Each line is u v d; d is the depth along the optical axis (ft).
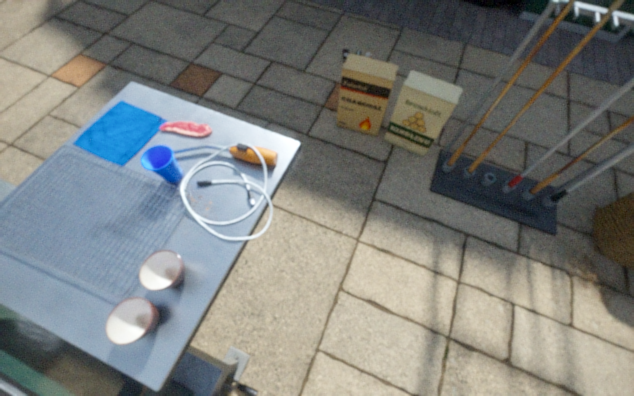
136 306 1.708
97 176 2.226
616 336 4.545
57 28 7.802
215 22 8.183
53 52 7.323
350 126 6.303
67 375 1.966
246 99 6.764
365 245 5.129
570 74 7.611
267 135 2.480
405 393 4.091
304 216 5.361
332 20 8.422
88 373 2.119
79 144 2.357
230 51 7.585
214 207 2.133
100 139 2.380
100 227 2.028
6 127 6.123
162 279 1.822
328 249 5.068
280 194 5.569
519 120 6.741
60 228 1.960
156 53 7.445
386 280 4.842
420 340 4.420
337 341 4.375
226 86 6.949
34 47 7.392
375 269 4.925
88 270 1.828
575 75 7.599
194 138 2.437
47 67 7.049
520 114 4.320
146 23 8.045
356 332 4.444
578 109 6.983
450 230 5.325
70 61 7.187
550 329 4.561
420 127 5.441
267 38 7.908
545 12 3.332
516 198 5.620
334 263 4.952
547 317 4.658
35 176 2.208
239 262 4.903
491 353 4.371
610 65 7.854
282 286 4.738
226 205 2.144
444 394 4.097
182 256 1.948
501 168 6.052
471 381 4.184
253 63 7.387
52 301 1.785
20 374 1.742
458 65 7.632
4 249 1.930
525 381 4.207
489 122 6.678
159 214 2.091
